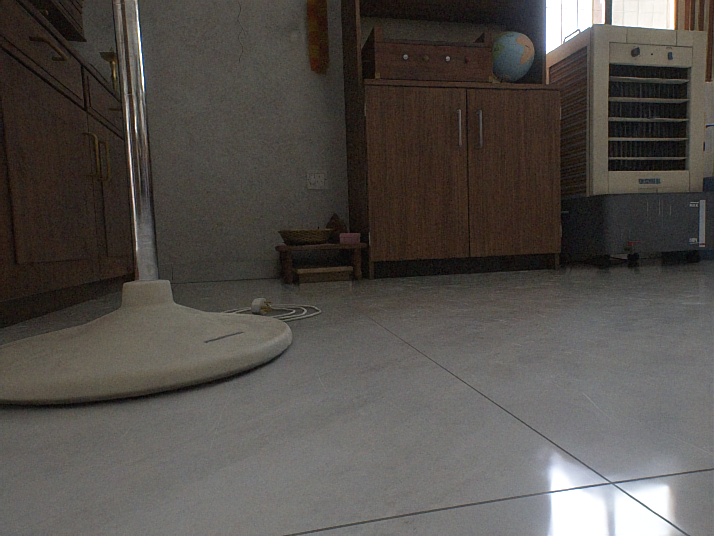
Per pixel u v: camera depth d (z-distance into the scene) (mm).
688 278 1413
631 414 386
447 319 853
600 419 377
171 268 1967
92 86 1416
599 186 1878
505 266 1938
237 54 1994
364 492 279
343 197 2121
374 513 258
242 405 438
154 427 395
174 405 447
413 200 1777
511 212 1867
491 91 1823
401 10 2052
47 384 449
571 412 393
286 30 2033
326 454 330
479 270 1914
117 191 1587
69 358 497
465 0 1994
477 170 1827
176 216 1972
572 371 508
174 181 1964
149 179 632
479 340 672
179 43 1944
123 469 323
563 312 886
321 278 1750
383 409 413
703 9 2494
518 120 1854
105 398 456
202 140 1980
